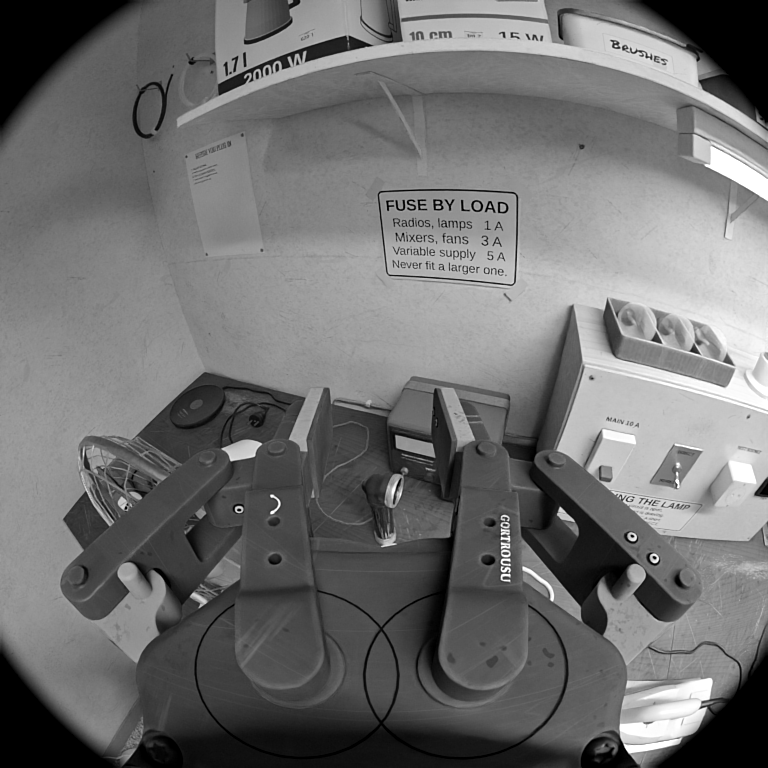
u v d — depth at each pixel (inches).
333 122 18.32
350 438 30.42
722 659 8.47
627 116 11.21
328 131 18.86
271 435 31.29
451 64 8.96
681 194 12.34
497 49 6.74
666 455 15.24
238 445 13.64
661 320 15.51
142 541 2.16
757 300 12.44
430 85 12.99
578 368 15.59
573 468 3.14
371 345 29.02
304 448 3.78
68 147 15.42
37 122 10.06
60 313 21.58
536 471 3.22
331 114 17.95
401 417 23.47
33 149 11.57
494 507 2.47
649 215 14.33
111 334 28.02
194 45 15.05
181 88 16.96
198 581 2.78
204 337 37.99
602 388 15.01
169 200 27.15
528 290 20.96
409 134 15.66
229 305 32.89
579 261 18.29
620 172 13.71
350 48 8.93
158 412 35.92
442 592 2.04
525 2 5.99
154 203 28.06
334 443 30.07
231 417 33.63
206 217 26.91
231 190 24.25
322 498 25.57
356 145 19.00
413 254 22.58
